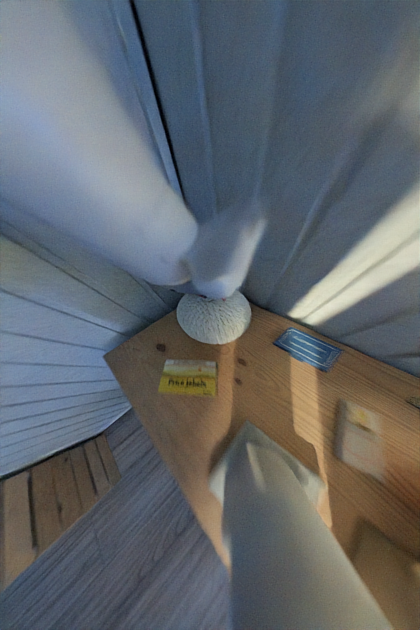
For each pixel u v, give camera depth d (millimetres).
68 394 455
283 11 93
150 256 81
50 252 208
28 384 340
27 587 612
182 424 247
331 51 92
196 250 87
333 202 150
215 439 228
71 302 270
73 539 675
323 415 227
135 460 821
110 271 277
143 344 366
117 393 694
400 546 152
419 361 227
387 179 116
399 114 94
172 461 219
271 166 159
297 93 111
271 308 380
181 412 259
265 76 114
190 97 152
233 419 241
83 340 348
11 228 173
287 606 67
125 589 576
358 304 216
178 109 166
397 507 166
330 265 197
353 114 103
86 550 650
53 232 194
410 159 103
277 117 130
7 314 222
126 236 68
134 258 82
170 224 73
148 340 372
